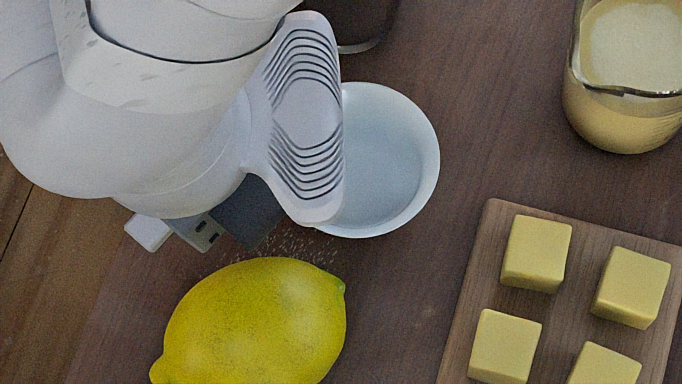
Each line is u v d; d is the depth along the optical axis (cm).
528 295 86.3
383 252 88.4
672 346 86.5
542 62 91.8
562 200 89.2
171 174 63.3
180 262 88.4
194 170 64.8
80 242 188.3
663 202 89.0
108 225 188.9
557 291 86.3
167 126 51.7
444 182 89.6
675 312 86.0
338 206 69.0
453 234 88.6
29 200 190.1
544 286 85.3
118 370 86.6
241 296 80.6
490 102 91.0
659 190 89.2
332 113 69.4
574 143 90.2
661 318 85.8
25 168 53.1
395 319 87.2
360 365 86.4
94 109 49.9
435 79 91.5
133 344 87.0
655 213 88.8
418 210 83.6
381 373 86.3
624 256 83.8
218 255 88.5
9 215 189.5
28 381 183.3
